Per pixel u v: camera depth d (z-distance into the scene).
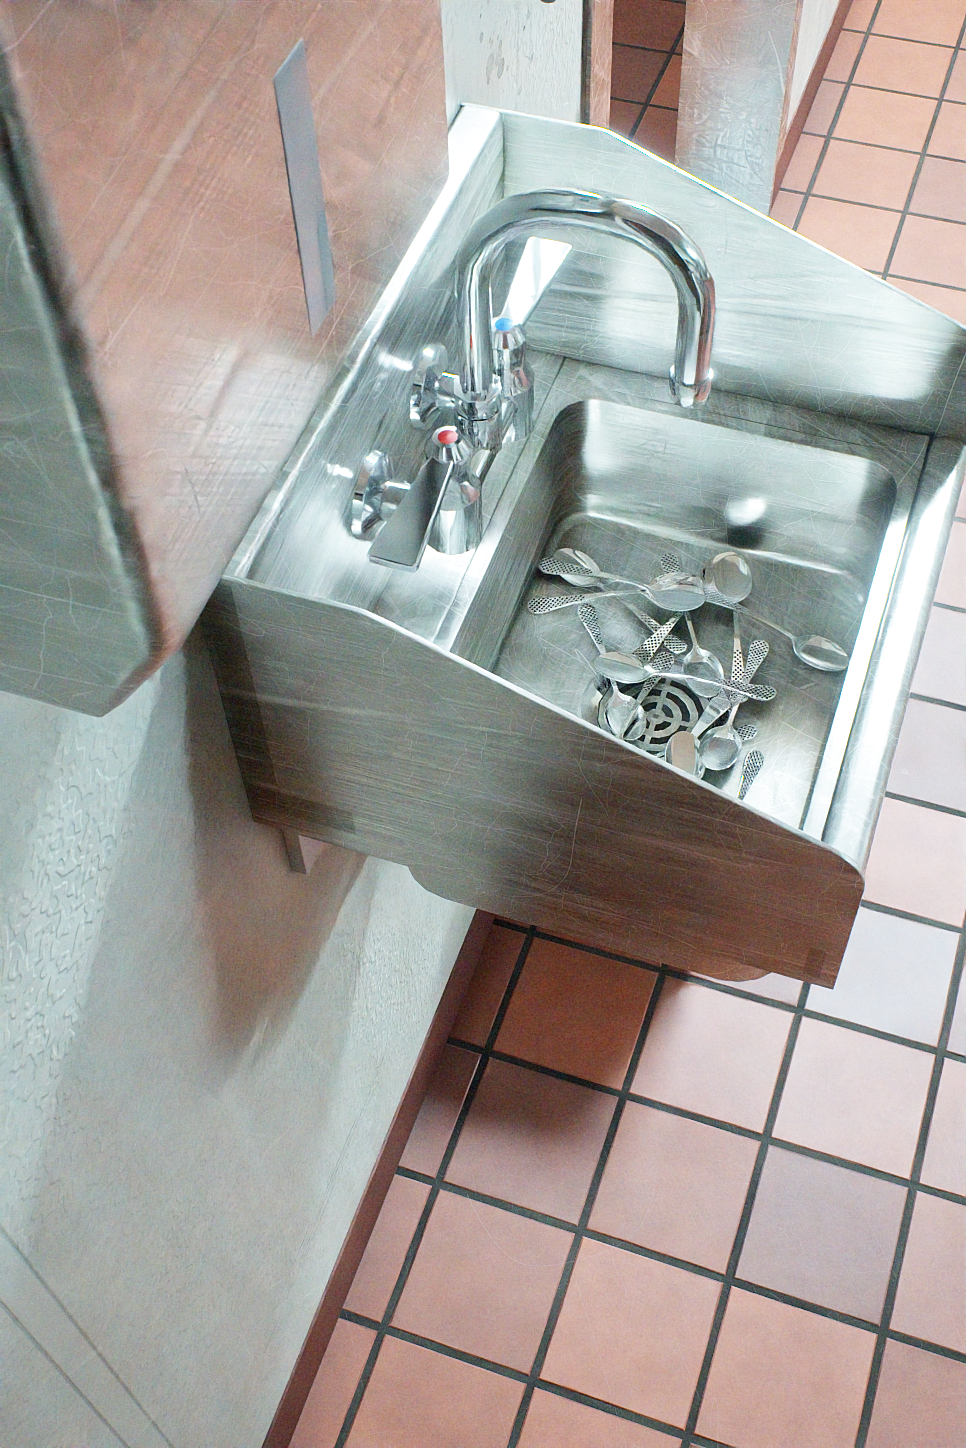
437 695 0.894
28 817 0.781
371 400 1.002
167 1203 1.114
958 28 3.010
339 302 0.632
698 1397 1.658
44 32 0.401
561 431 1.244
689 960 1.092
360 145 0.612
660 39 3.016
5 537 0.539
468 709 0.895
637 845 0.946
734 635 1.245
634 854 0.955
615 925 1.029
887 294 1.116
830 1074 1.853
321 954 1.317
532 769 0.921
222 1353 1.339
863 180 2.765
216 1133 1.177
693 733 1.199
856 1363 1.673
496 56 1.159
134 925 0.937
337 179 0.599
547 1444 1.637
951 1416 1.642
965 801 2.055
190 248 0.503
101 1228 1.009
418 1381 1.675
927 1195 1.770
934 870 2.000
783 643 1.251
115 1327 1.079
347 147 0.600
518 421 1.077
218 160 0.506
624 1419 1.648
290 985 1.258
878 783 1.024
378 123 0.623
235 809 1.045
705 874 0.946
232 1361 1.374
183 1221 1.157
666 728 1.208
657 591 1.265
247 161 0.525
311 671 0.918
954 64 2.947
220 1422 1.387
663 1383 1.667
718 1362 1.677
